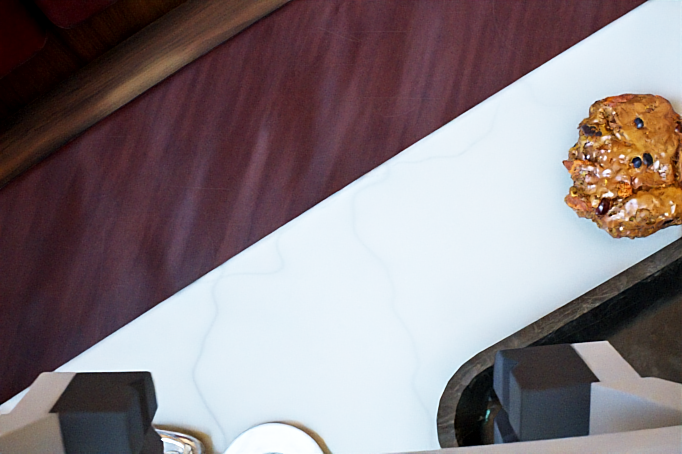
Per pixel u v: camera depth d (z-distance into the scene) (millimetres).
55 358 788
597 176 454
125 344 489
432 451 68
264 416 466
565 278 462
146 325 490
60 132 894
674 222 449
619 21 499
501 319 462
